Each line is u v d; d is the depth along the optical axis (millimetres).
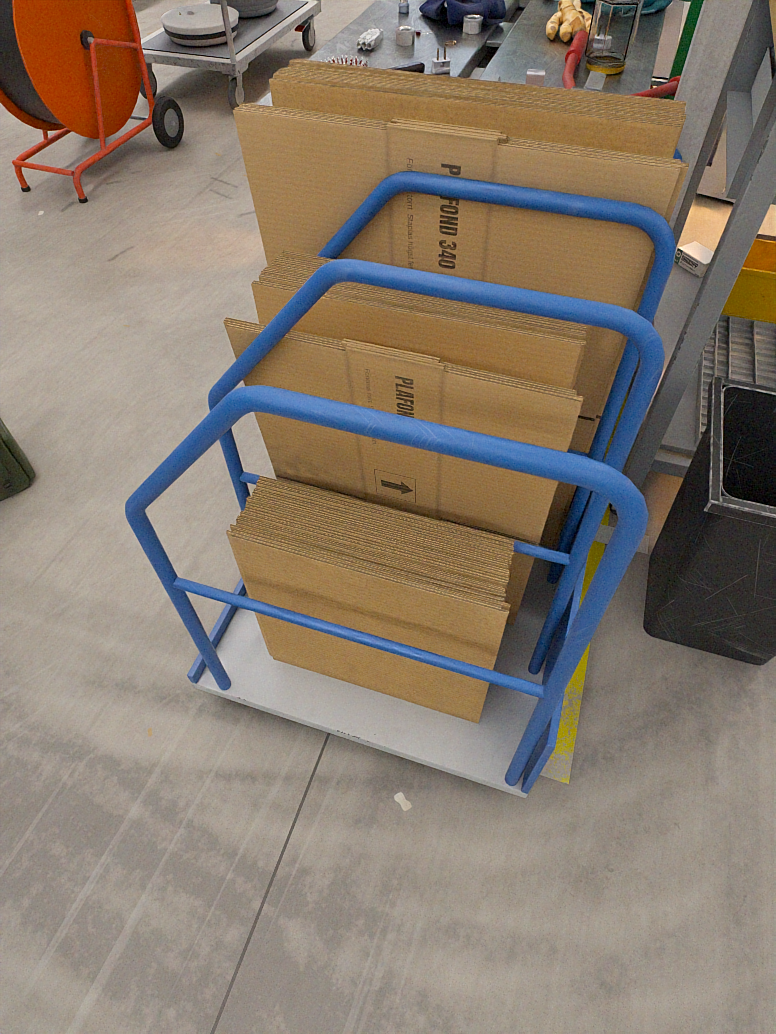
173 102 2563
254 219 2282
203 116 2848
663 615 1186
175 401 1692
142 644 1257
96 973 933
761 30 1269
